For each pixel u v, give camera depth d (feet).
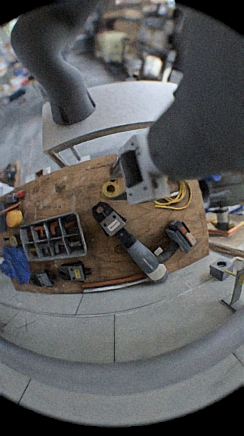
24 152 4.318
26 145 4.337
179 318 0.556
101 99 1.257
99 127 1.227
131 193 0.619
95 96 1.262
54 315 0.810
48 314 0.814
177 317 0.575
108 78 4.589
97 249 1.270
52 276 1.175
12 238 1.136
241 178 2.584
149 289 1.093
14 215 1.095
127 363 0.189
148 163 0.457
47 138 1.225
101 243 1.273
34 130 4.380
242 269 0.396
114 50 3.072
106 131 1.301
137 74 3.700
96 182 1.303
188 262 1.256
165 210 1.288
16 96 4.400
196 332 0.362
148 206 1.290
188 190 1.299
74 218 1.276
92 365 0.183
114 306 0.936
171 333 0.447
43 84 0.569
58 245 1.216
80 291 1.242
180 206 1.290
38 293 1.242
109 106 1.247
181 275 1.131
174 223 1.109
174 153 0.287
